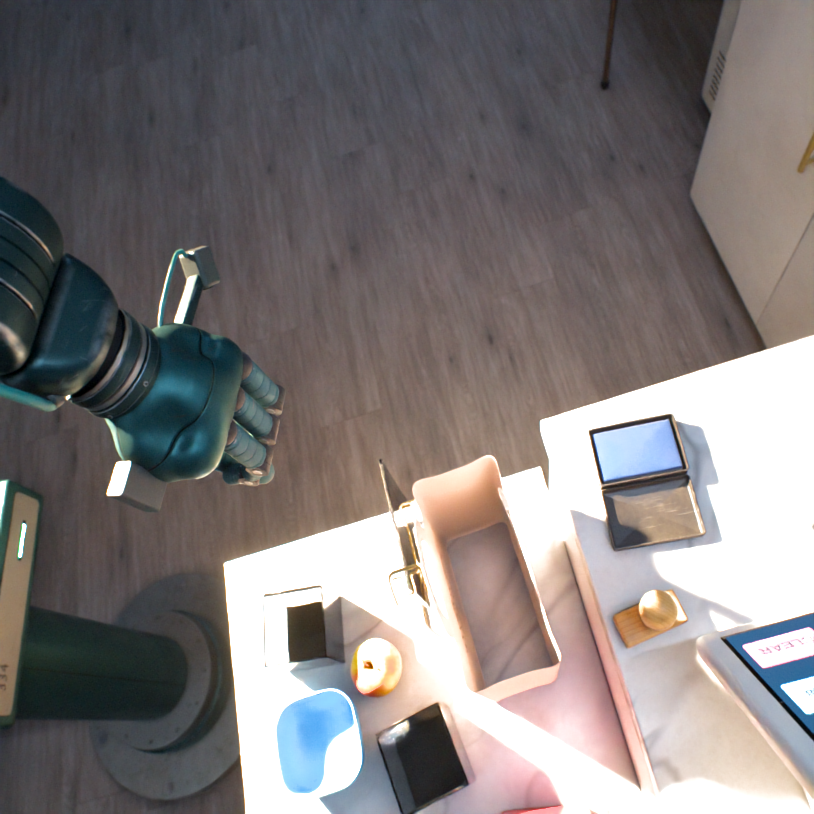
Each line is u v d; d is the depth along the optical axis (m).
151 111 2.439
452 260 1.906
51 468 1.934
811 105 1.139
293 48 2.401
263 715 0.794
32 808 1.576
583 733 0.715
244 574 0.867
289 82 2.337
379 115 2.183
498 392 1.720
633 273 1.766
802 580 0.599
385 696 0.772
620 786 0.690
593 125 1.979
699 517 0.632
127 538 1.793
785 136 1.238
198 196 2.222
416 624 0.796
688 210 1.801
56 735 1.630
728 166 1.481
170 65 2.516
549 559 0.791
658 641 0.606
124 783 1.505
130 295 2.121
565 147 1.970
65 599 1.764
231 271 2.068
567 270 1.812
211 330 1.998
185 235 2.168
